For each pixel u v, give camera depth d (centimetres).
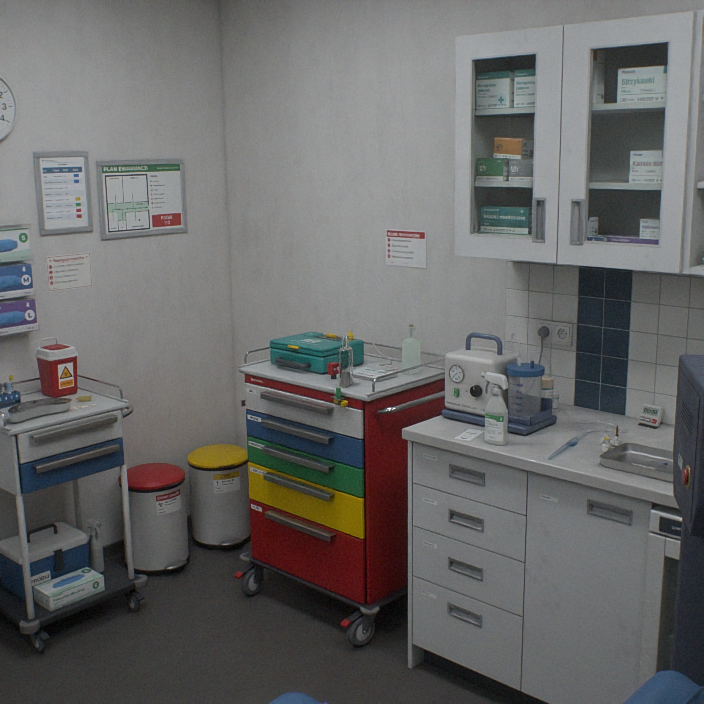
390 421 332.4
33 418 332.8
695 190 256.6
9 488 329.3
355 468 328.9
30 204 367.5
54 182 373.2
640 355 307.5
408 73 355.0
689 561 184.0
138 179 402.4
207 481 419.4
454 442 290.9
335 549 343.1
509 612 290.9
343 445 330.9
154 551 398.0
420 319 371.3
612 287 310.4
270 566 371.0
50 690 314.3
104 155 389.2
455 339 360.9
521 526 282.0
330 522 342.5
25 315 363.9
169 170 413.8
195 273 433.3
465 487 294.7
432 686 314.2
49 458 331.4
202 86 421.7
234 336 454.3
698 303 290.9
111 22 382.9
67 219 379.7
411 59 352.9
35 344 377.4
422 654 329.0
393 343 383.4
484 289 347.5
